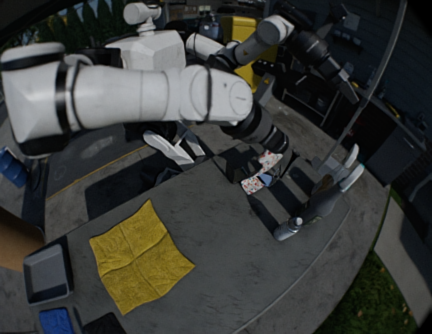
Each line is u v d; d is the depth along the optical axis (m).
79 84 0.105
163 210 0.574
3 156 1.107
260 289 0.401
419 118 0.789
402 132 0.918
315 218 0.434
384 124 1.365
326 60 0.234
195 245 0.497
